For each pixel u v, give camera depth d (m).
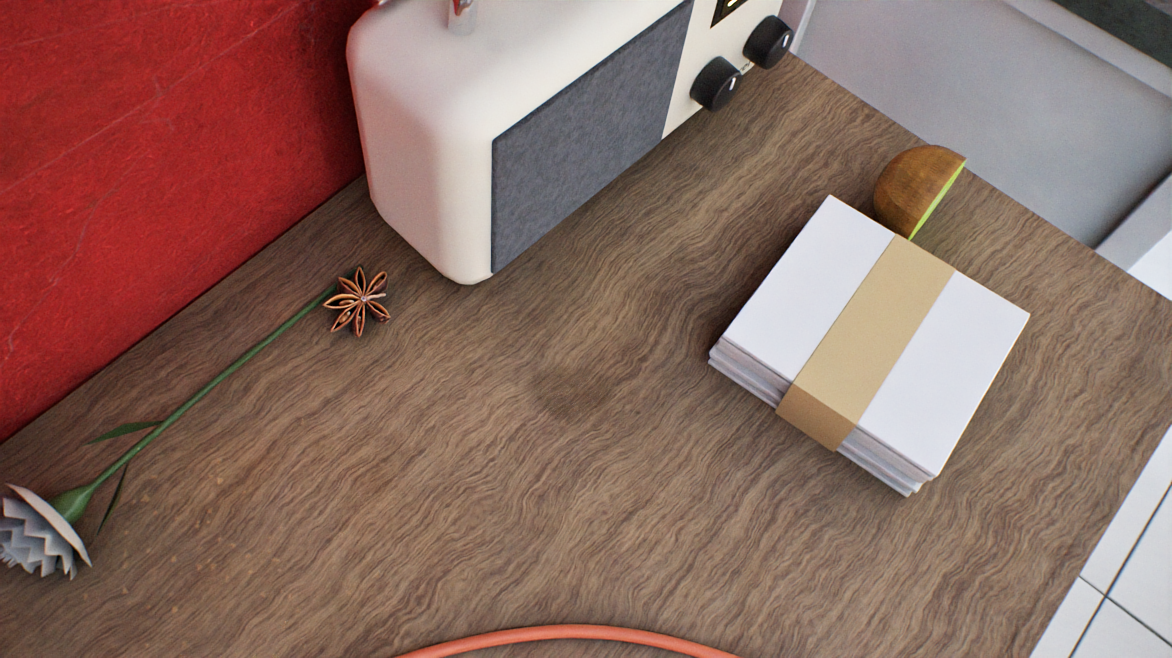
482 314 0.538
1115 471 0.525
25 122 0.378
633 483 0.498
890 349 0.507
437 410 0.508
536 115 0.435
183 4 0.401
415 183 0.466
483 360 0.524
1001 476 0.518
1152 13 0.736
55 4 0.357
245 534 0.469
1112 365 0.557
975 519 0.505
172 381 0.504
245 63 0.448
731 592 0.476
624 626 0.463
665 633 0.463
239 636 0.447
